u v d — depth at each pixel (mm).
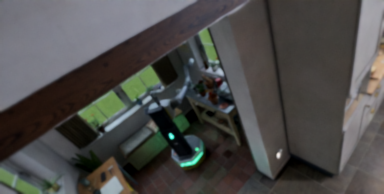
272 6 1388
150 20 913
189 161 2875
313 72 1488
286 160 2505
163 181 3032
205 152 3123
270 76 1718
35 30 669
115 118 3432
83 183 2459
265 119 1877
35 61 692
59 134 2820
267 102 1811
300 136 2123
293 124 2080
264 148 2041
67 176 2623
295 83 1693
